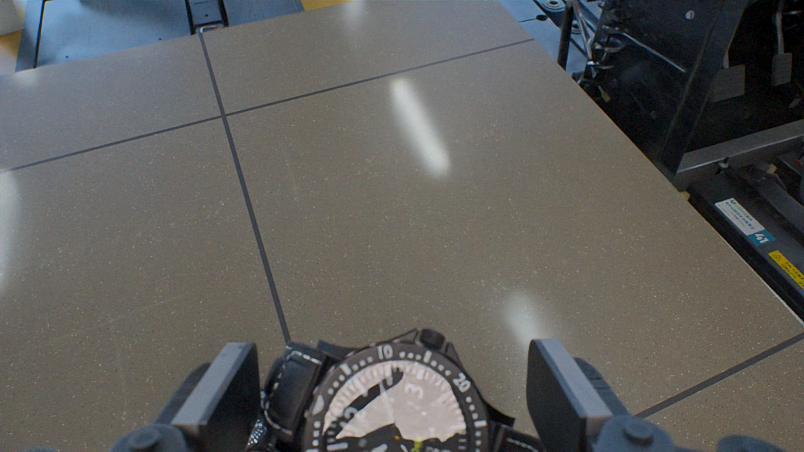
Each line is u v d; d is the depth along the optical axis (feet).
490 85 1.889
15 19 5.984
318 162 1.642
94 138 1.694
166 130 1.721
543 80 1.911
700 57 2.706
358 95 1.843
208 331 1.287
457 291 1.367
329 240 1.461
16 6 6.398
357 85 1.877
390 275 1.394
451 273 1.401
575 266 1.420
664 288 1.382
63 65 1.927
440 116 1.782
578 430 0.322
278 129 1.732
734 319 1.329
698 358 1.263
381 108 1.803
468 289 1.372
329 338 1.281
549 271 1.409
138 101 1.808
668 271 1.415
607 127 1.762
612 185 1.602
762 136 3.551
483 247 1.454
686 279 1.400
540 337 1.291
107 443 1.123
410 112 1.793
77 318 1.303
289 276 1.387
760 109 3.714
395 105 1.814
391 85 1.880
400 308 1.335
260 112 1.782
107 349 1.254
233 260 1.415
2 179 1.581
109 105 1.794
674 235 1.489
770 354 1.271
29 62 5.705
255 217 1.506
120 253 1.423
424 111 1.797
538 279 1.393
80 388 1.195
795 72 3.852
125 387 1.199
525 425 1.161
